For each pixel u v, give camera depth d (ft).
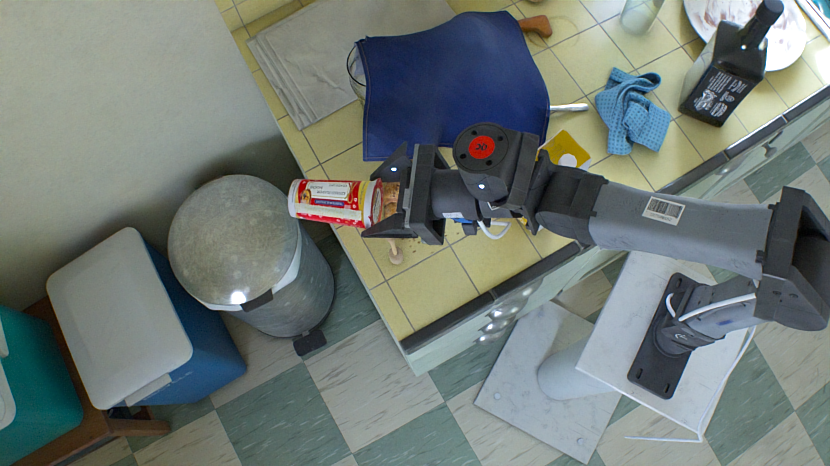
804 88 3.175
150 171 4.226
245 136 4.515
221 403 5.717
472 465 5.480
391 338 5.851
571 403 5.569
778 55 3.181
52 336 4.503
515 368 5.685
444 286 2.918
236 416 5.677
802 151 6.269
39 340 4.256
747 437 5.422
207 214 4.256
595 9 3.352
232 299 4.148
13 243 3.975
